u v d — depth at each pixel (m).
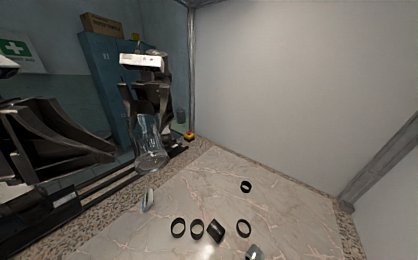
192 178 0.662
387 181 0.442
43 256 0.364
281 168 0.739
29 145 0.139
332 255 0.410
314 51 0.489
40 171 0.151
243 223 0.479
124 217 0.471
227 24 0.650
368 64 0.421
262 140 0.753
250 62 0.645
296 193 0.620
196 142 0.999
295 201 0.580
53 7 1.353
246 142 0.828
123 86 0.268
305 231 0.469
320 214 0.532
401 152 0.418
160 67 0.263
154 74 0.333
